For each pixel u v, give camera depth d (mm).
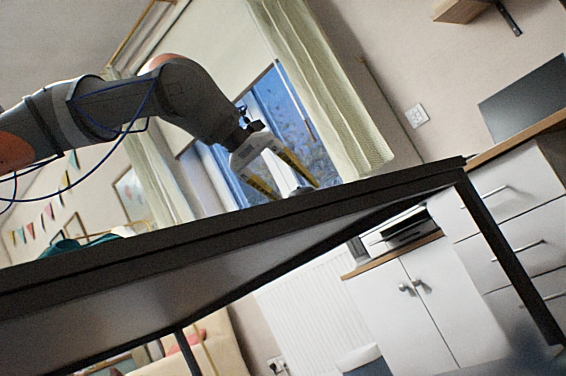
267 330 3288
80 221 4621
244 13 2930
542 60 2004
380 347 2196
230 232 900
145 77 1002
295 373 3003
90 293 728
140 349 3914
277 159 3173
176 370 2967
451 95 2259
